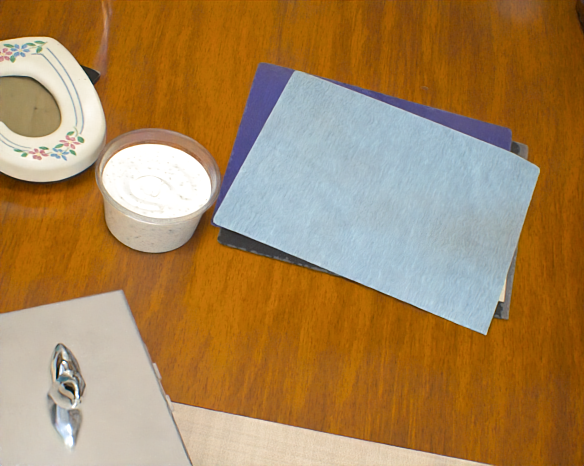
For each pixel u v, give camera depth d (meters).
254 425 0.795
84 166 0.875
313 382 0.820
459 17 1.057
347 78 0.991
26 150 0.859
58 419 0.700
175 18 0.999
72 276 0.837
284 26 1.015
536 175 0.961
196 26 0.998
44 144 0.865
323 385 0.820
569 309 0.891
